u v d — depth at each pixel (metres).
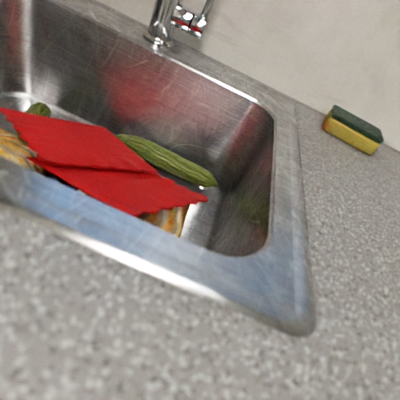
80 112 0.568
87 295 0.164
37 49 0.520
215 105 0.514
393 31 0.505
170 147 0.571
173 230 0.390
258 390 0.162
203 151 0.563
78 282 0.168
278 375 0.173
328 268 0.259
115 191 0.335
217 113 0.520
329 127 0.518
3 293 0.149
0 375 0.127
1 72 0.519
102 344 0.150
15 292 0.152
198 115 0.529
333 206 0.341
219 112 0.519
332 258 0.271
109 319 0.160
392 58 0.527
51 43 0.510
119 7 0.571
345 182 0.401
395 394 0.193
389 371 0.204
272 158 0.374
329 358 0.194
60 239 0.183
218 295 0.192
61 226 0.185
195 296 0.189
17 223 0.179
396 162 0.551
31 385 0.128
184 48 0.553
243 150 0.531
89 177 0.352
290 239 0.264
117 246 0.189
